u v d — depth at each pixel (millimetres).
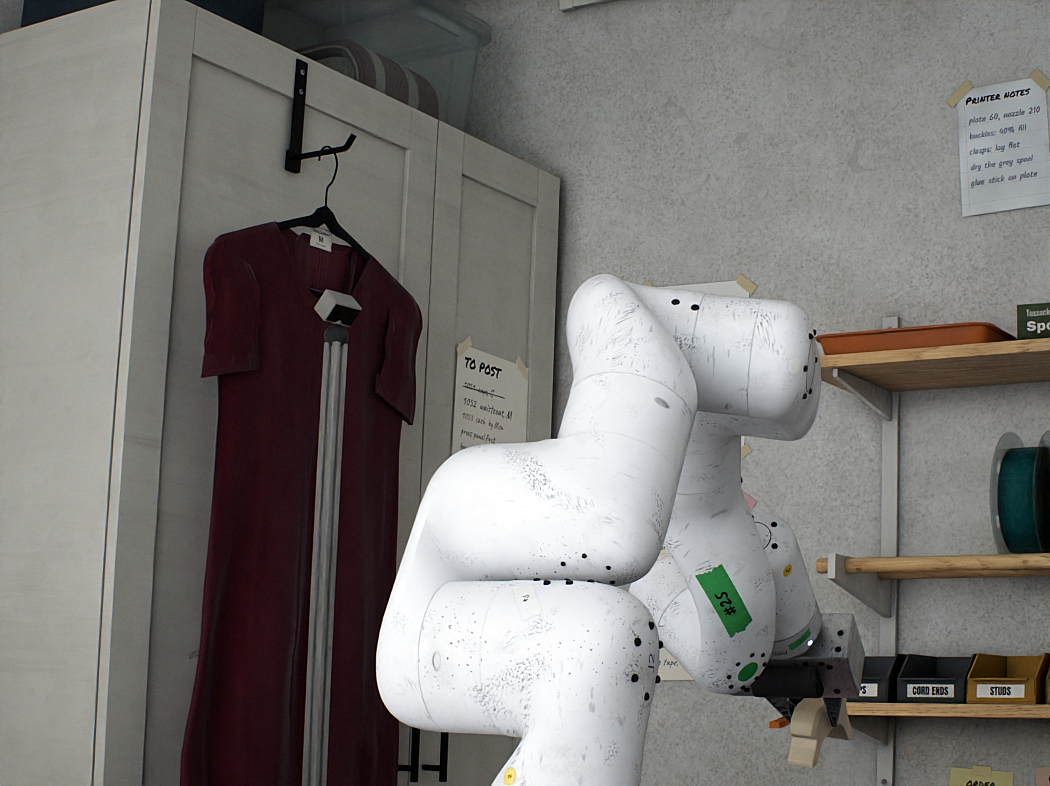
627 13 3229
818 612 1653
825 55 2999
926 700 2551
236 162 2513
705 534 1474
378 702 2593
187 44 2427
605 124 3218
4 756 2326
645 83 3185
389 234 2801
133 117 2375
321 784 1979
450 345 2906
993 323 2770
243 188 2523
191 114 2440
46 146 2464
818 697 1678
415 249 2842
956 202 2833
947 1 2892
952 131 2855
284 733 2408
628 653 1068
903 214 2880
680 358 1213
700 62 3130
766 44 3064
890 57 2934
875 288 2888
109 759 2235
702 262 3068
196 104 2449
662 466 1163
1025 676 2611
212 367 2341
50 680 2298
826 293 2934
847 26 2985
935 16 2900
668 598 1566
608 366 1197
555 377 3193
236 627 2361
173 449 2379
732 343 1269
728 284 3032
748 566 1484
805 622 1629
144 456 2322
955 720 2706
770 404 1276
